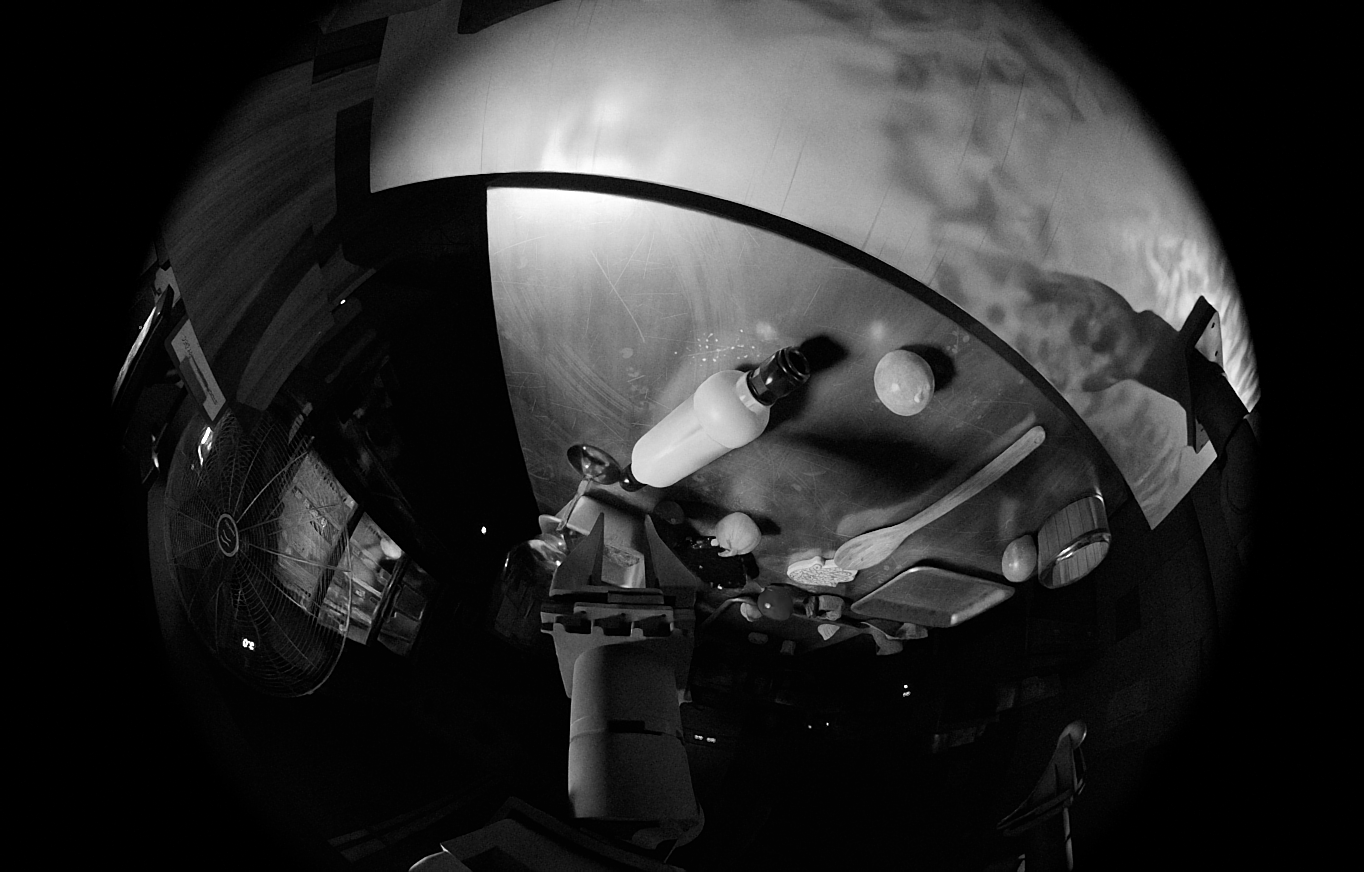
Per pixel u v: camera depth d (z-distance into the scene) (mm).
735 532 405
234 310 128
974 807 704
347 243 408
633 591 191
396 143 128
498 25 60
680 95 113
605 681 157
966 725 830
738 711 2419
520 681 3622
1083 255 76
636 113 125
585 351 315
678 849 1658
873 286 200
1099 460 186
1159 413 77
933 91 65
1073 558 261
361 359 981
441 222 626
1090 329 103
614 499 497
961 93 56
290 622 356
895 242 143
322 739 607
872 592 462
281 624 295
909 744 1295
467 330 1540
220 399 176
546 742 2959
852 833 1383
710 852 712
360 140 246
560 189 203
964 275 137
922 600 487
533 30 71
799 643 799
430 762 1525
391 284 1272
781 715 2541
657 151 142
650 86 110
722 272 228
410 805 721
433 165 152
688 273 236
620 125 132
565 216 219
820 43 68
